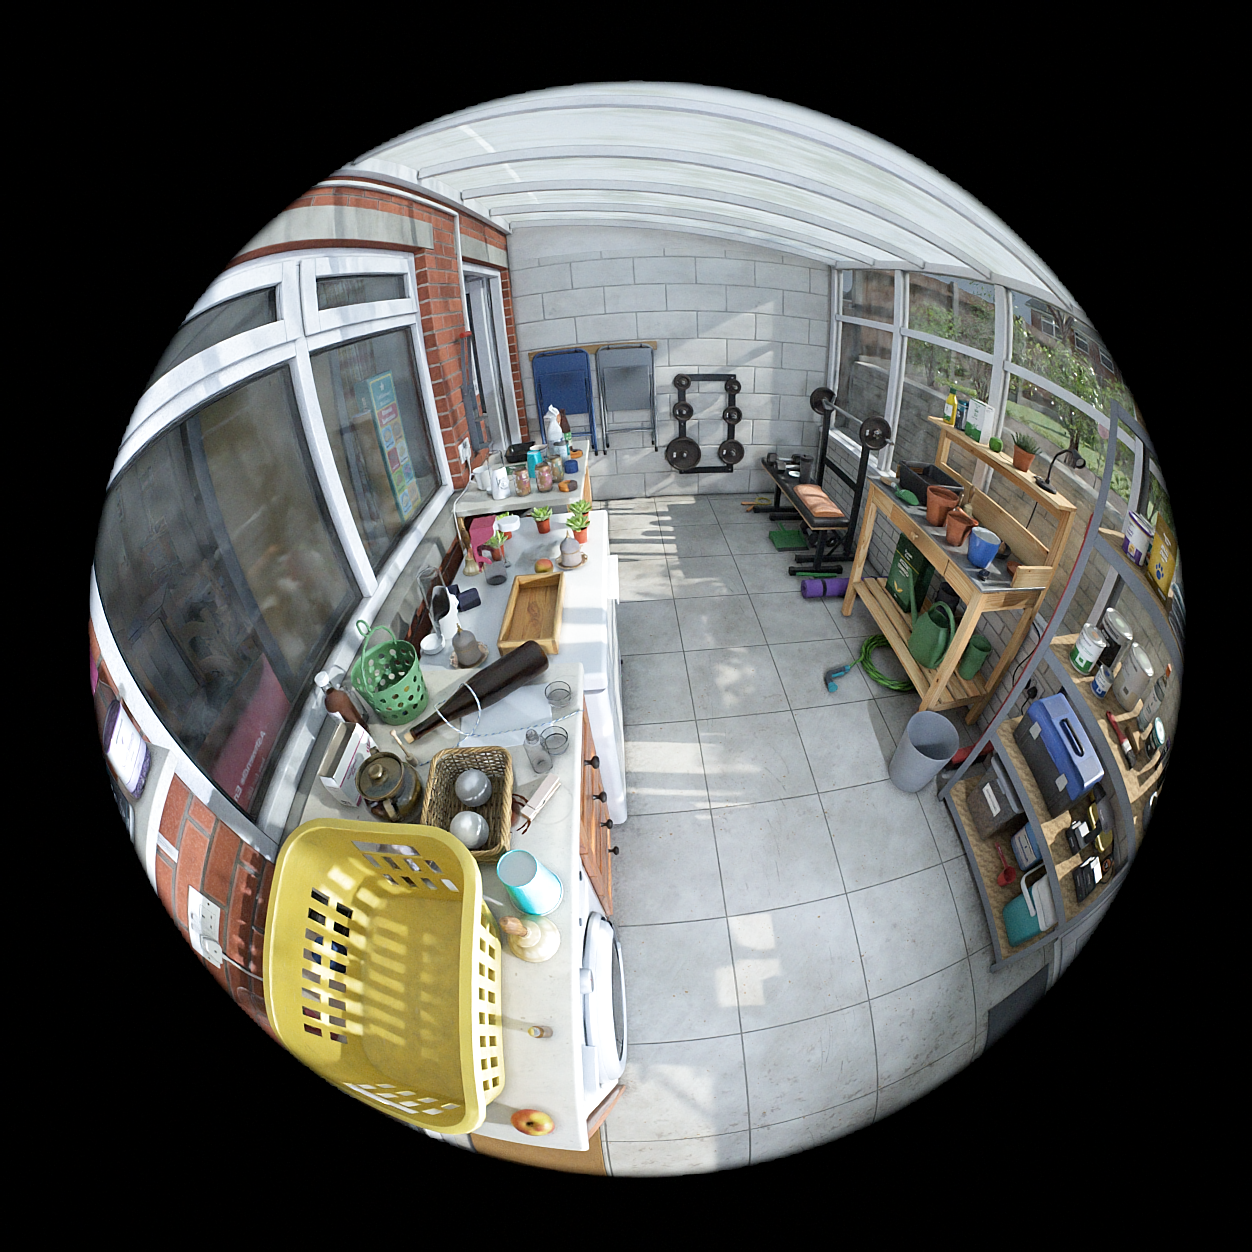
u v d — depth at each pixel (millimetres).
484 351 2759
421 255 1216
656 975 1198
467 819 669
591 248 2447
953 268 1276
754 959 1211
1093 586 1960
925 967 1041
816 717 1988
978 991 862
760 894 1398
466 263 1793
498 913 611
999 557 1408
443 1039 423
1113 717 710
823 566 2850
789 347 2984
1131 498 725
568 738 883
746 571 2903
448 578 1745
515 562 1507
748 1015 1053
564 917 610
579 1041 458
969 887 1236
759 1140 598
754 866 1485
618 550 3169
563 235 2357
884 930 1204
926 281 4026
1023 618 1423
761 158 847
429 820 676
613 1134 690
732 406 3284
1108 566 1767
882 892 1321
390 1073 339
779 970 1167
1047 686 1323
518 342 2895
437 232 1261
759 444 3540
